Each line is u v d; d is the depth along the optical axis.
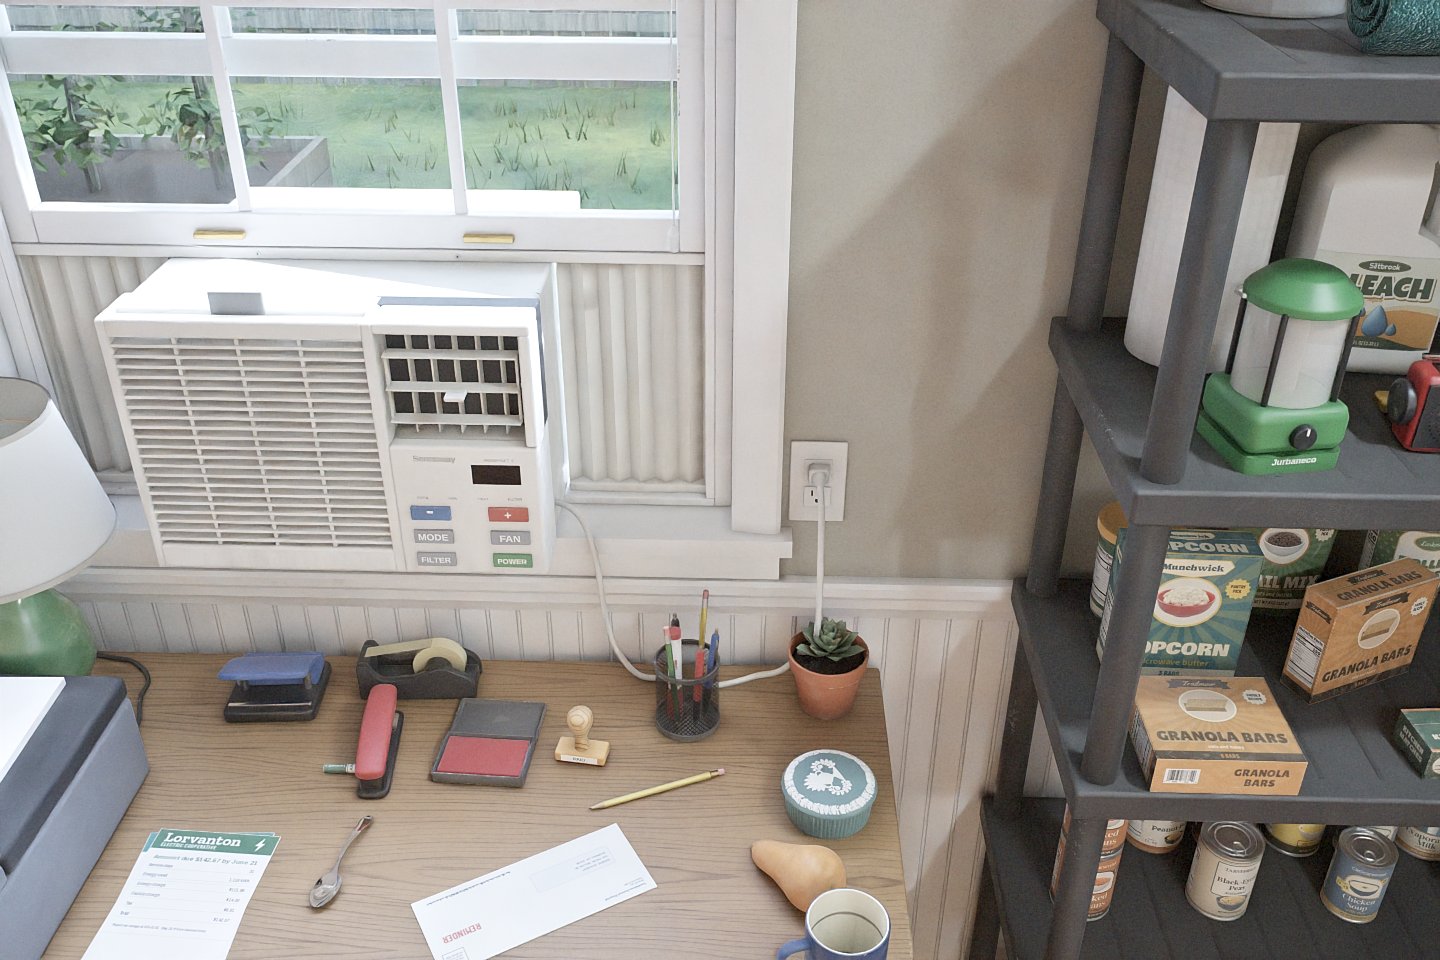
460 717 1.622
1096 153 1.323
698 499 1.679
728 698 1.659
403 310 1.397
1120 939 1.615
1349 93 0.947
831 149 1.394
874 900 1.255
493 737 1.577
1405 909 1.657
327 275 1.494
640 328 1.582
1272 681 1.460
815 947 1.216
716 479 1.662
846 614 1.699
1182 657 1.445
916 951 2.034
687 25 1.389
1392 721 1.403
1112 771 1.308
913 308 1.485
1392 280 1.272
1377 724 1.399
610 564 1.665
